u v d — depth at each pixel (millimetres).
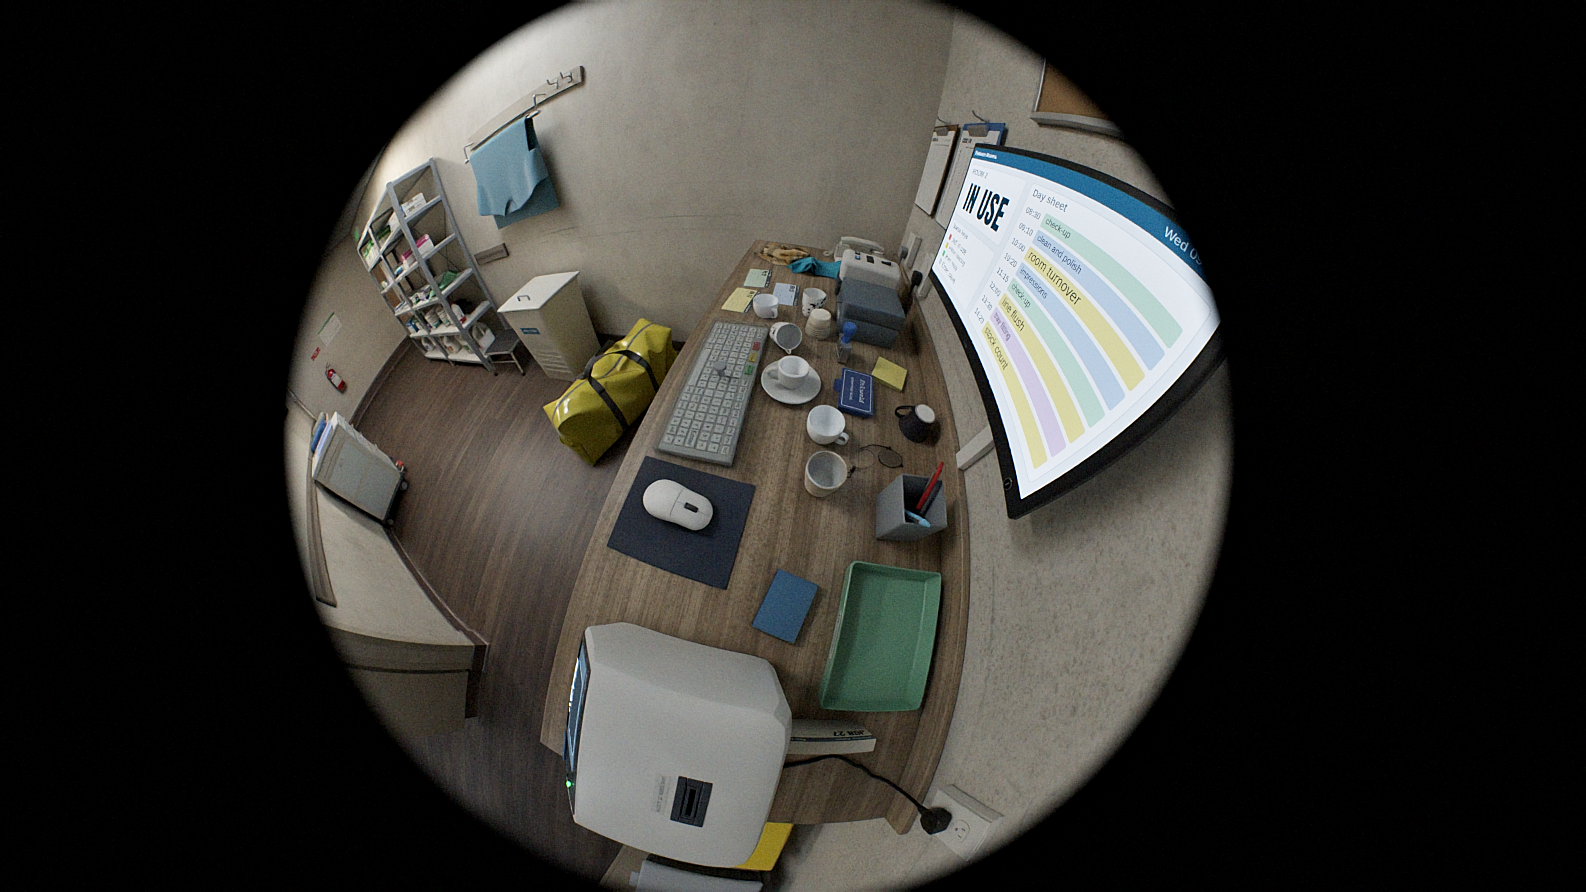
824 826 222
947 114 332
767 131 605
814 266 874
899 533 368
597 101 446
